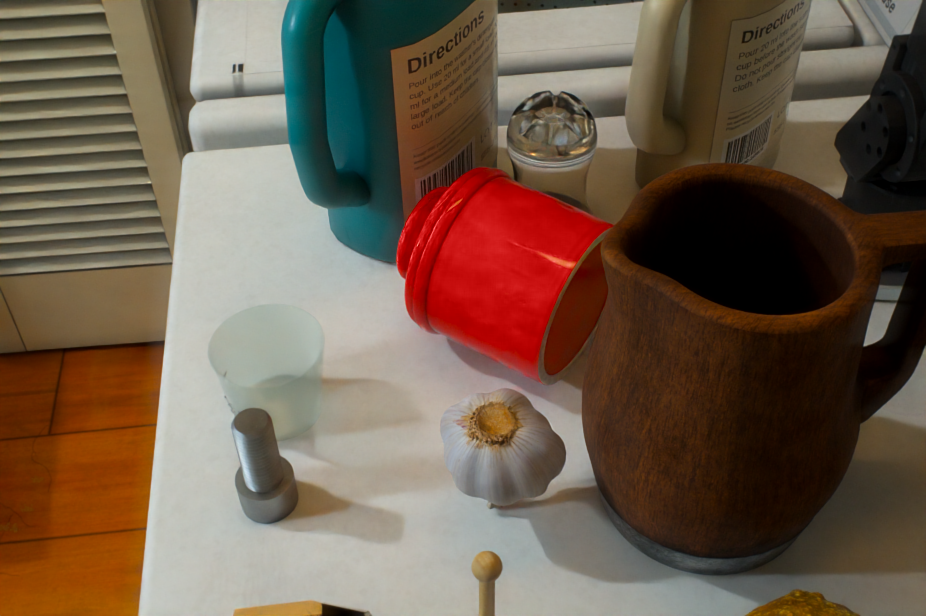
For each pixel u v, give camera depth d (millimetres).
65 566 1647
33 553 1663
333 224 742
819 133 822
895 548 583
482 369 672
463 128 701
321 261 739
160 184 1702
